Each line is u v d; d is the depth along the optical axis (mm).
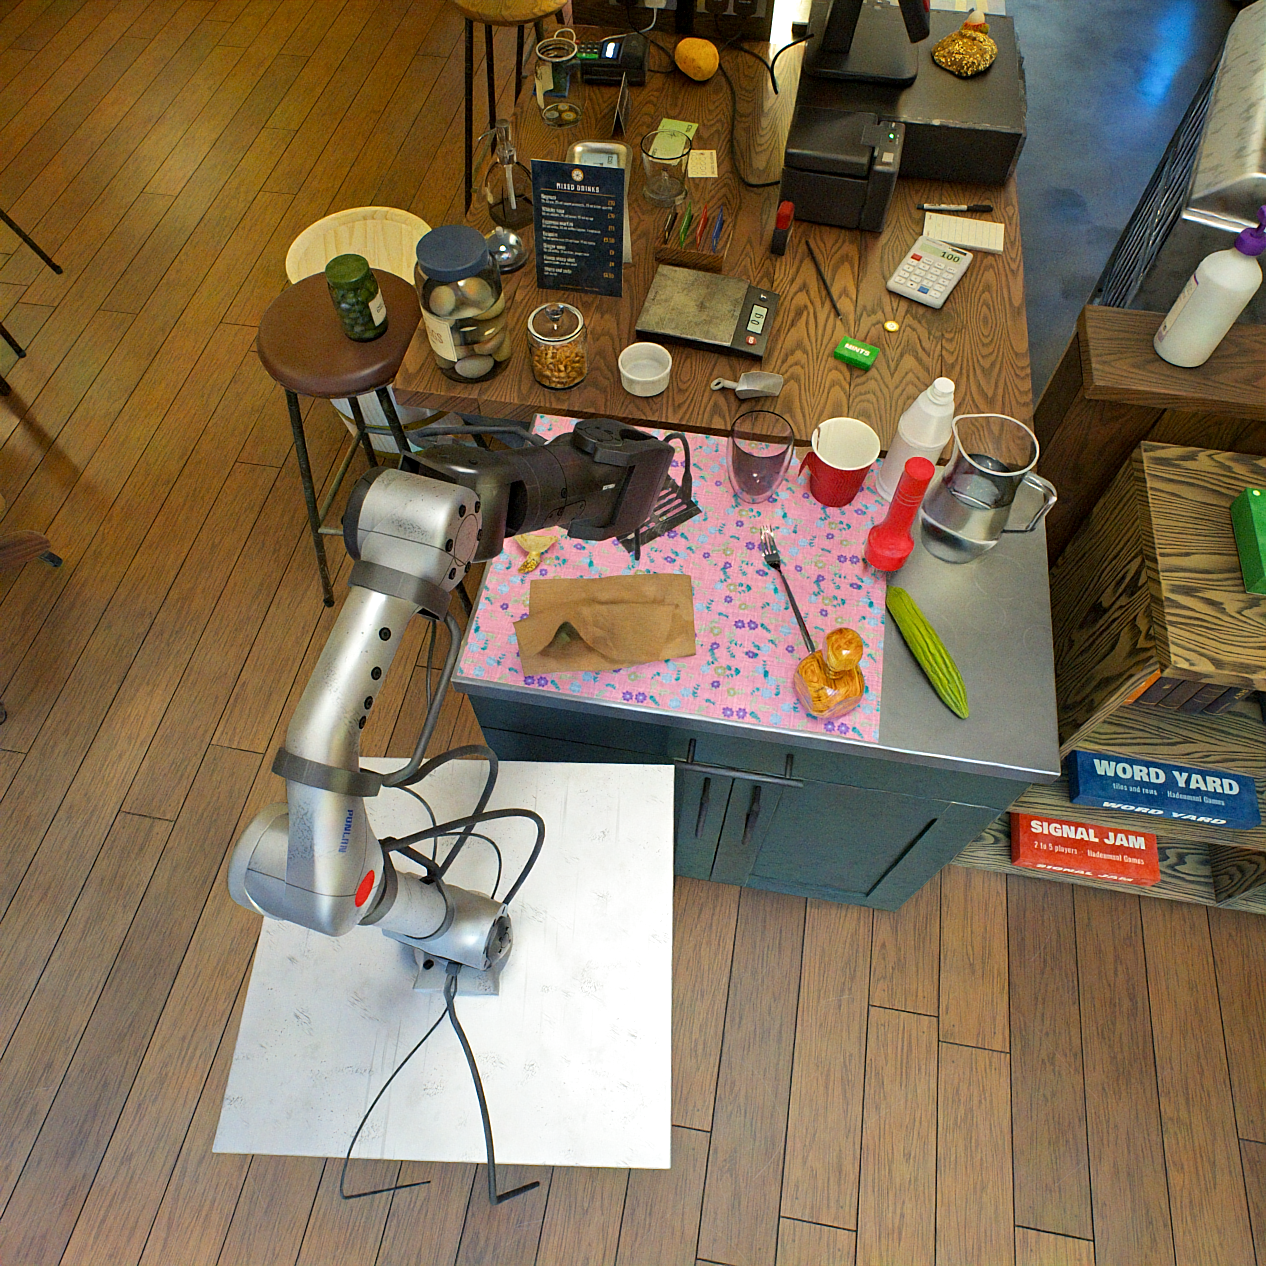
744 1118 1649
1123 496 1192
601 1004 932
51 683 2107
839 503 1220
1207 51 3487
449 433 754
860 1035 1720
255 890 526
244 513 2358
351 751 522
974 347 1446
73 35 3576
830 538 1206
